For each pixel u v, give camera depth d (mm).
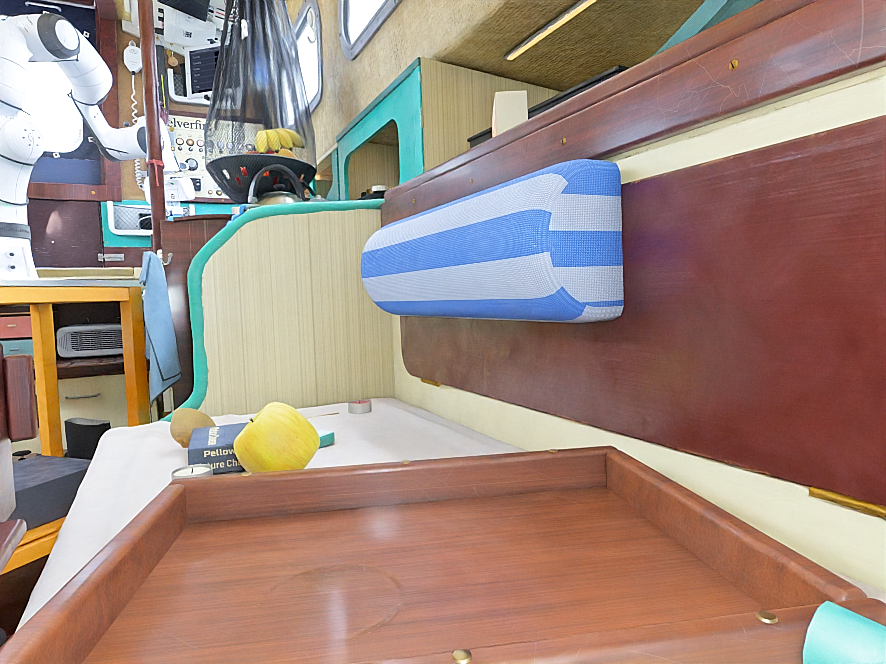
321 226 1007
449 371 836
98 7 2039
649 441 496
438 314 731
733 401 419
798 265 369
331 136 1741
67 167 2136
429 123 1092
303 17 1726
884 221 324
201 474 555
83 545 436
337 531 421
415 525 427
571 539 394
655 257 475
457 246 588
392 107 1218
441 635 287
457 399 850
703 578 335
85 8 2142
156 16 2063
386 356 1072
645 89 475
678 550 372
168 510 403
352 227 1032
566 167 485
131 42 2169
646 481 424
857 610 240
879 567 351
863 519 358
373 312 1057
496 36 1009
